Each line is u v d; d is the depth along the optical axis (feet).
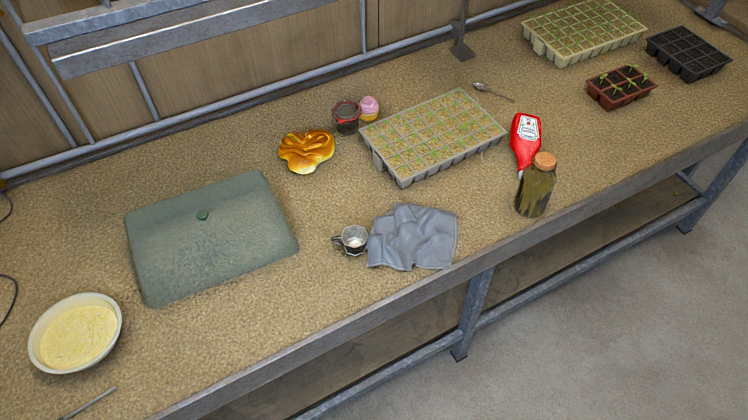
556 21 5.876
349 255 4.207
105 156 4.809
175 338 3.775
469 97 5.102
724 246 7.413
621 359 6.412
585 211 4.623
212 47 4.737
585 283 7.032
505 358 6.398
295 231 4.340
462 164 4.806
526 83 5.493
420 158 4.529
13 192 4.551
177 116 4.795
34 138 4.524
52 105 4.400
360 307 3.934
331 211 4.468
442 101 5.069
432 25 5.868
